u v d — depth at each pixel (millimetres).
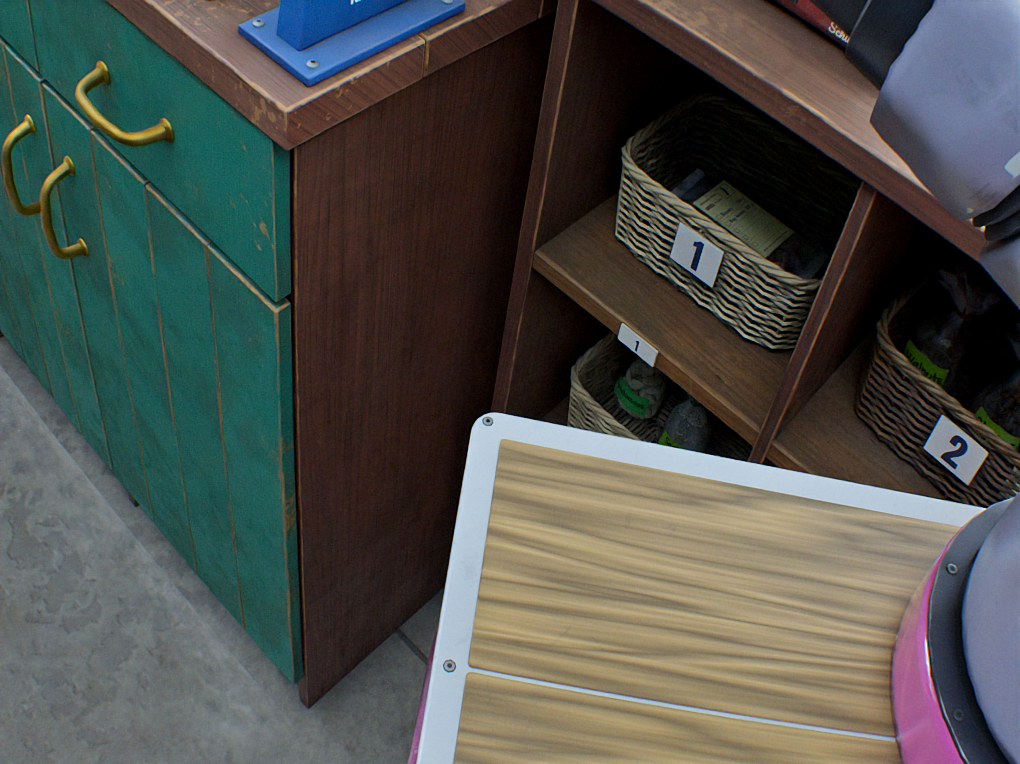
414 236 1029
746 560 474
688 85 1124
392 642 1548
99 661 1459
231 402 1095
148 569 1562
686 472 502
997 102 278
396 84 847
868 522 496
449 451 1362
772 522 488
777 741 420
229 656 1496
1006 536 391
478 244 1134
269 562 1234
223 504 1256
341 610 1369
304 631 1320
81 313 1332
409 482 1320
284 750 1422
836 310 860
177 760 1389
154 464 1383
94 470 1654
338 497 1197
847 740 424
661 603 454
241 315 983
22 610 1486
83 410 1520
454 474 1414
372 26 833
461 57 894
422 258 1063
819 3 330
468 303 1188
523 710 416
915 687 414
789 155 1084
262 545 1224
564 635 439
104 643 1477
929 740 400
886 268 943
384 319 1069
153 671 1463
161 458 1349
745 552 476
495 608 442
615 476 493
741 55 782
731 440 1325
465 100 970
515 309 1116
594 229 1088
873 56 314
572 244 1070
